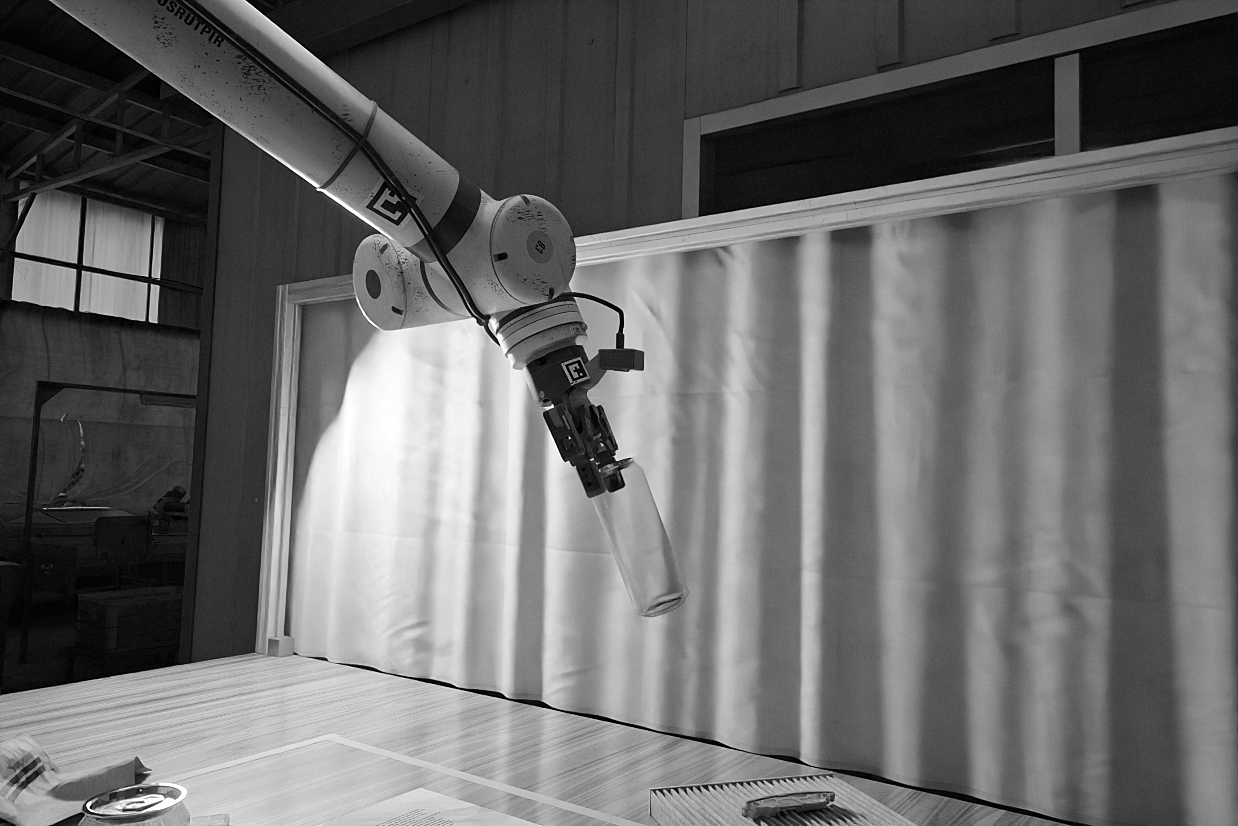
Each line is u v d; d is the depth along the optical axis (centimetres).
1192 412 102.8
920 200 116.7
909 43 156.9
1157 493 104.8
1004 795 110.9
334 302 193.0
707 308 140.6
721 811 98.2
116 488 979.5
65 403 939.2
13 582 765.3
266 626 188.2
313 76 70.1
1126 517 105.9
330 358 192.0
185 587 268.1
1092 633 106.7
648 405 144.8
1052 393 111.3
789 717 128.2
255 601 249.9
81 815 100.6
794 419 131.4
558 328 98.6
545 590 155.7
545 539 156.6
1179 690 102.2
